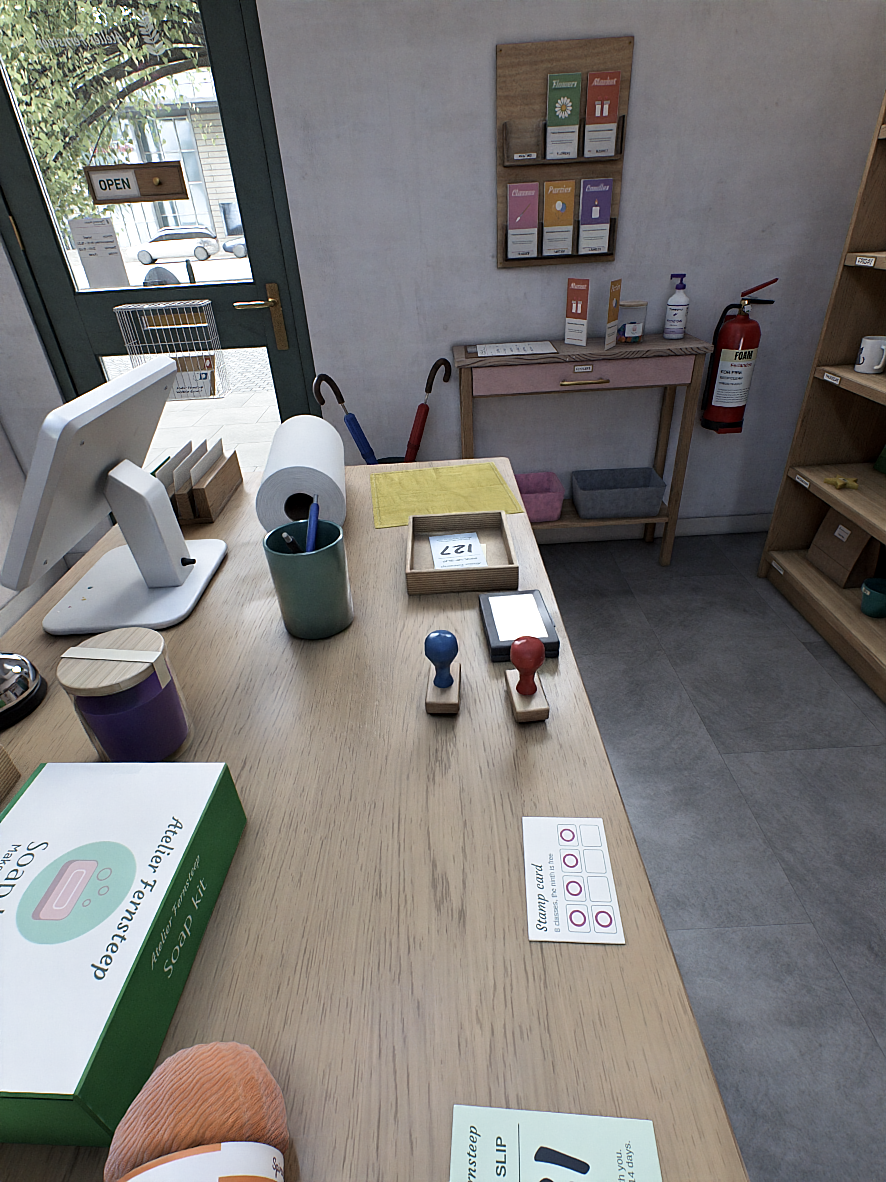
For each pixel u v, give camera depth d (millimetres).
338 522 773
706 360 2318
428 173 1979
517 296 2182
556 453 2503
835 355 1935
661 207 2046
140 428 678
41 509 525
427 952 346
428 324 2225
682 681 1894
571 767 455
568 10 1775
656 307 2213
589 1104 284
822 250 2126
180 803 370
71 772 396
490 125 1915
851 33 1818
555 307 2205
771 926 1246
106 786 385
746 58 1843
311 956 347
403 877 386
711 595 2296
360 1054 305
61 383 2323
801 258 2138
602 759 460
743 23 1800
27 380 2297
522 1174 263
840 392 1999
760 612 2186
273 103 1873
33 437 2415
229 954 351
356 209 2028
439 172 1978
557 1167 265
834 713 1744
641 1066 295
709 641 2058
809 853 1379
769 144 1959
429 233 2070
